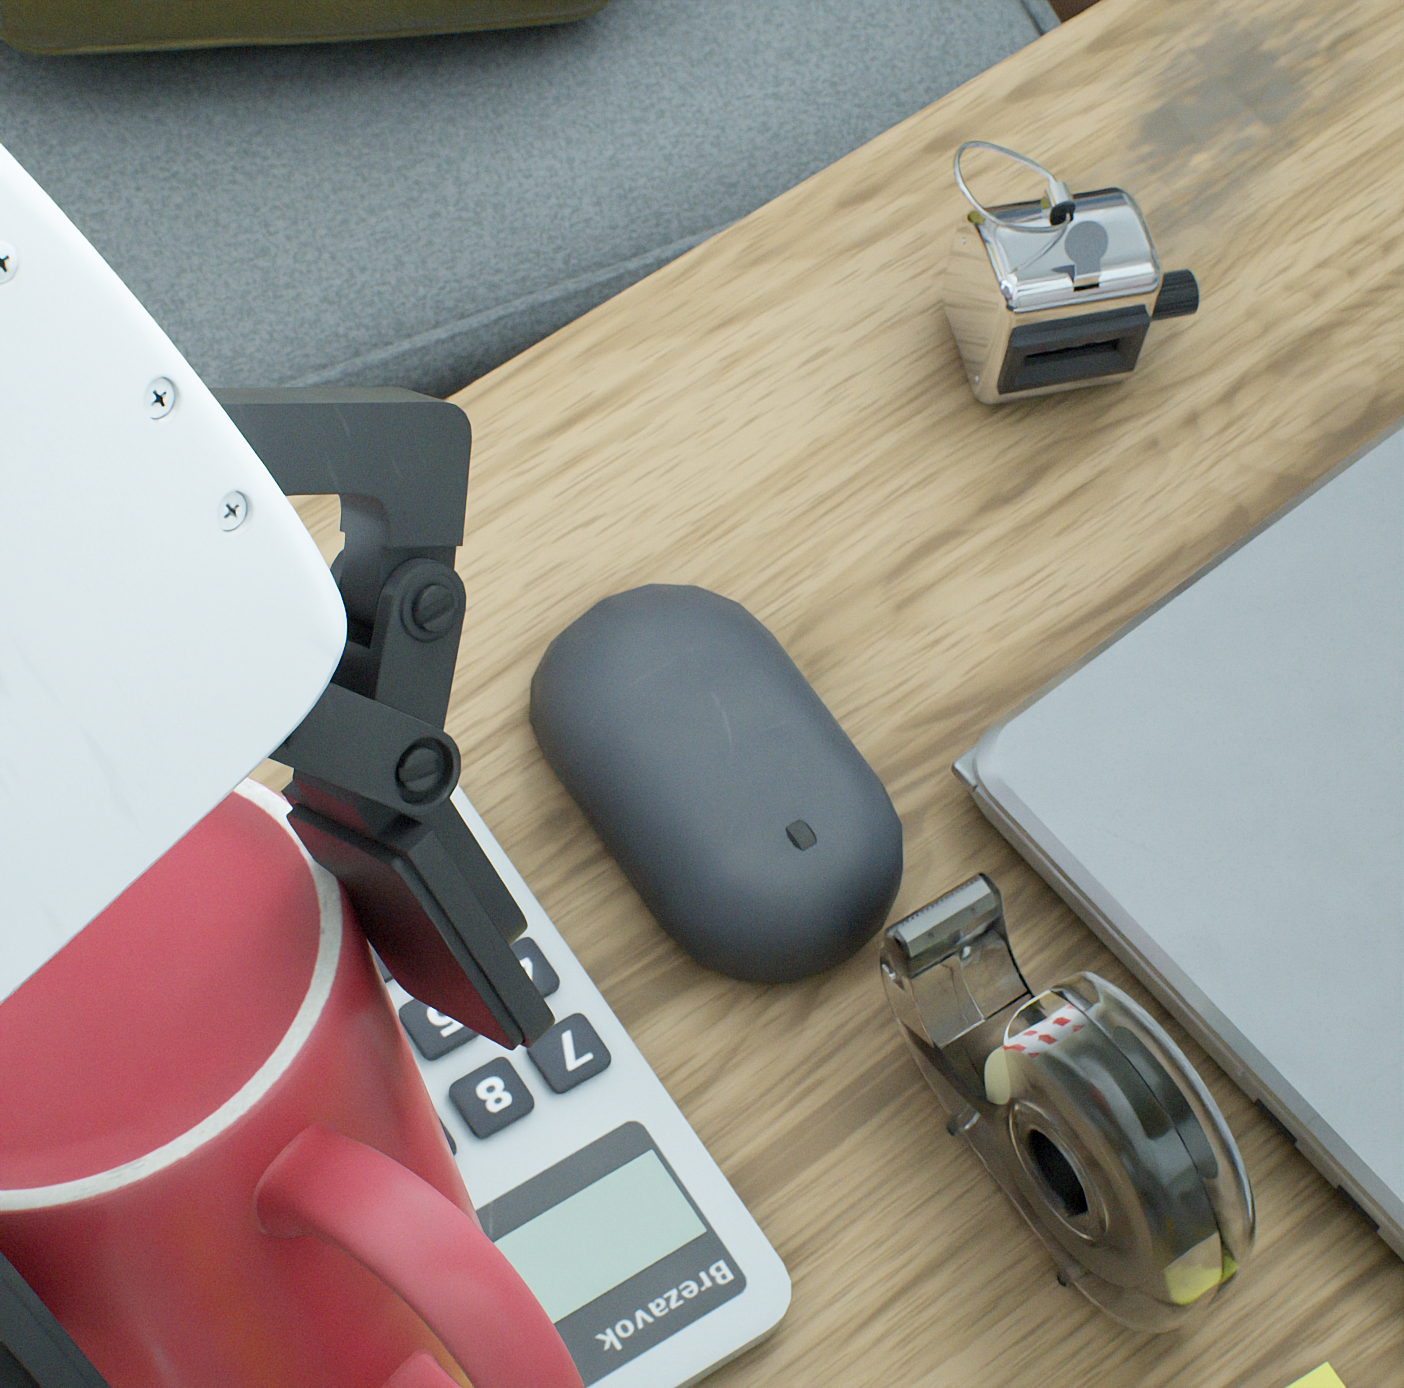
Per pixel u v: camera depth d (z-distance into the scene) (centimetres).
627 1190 74.4
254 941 49.5
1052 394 86.1
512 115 123.4
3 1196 47.0
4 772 42.2
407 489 47.0
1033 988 78.8
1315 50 91.7
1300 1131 76.1
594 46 125.0
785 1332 74.6
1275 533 82.2
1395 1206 74.8
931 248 87.9
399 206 121.4
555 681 79.0
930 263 87.7
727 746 77.1
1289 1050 76.1
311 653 44.9
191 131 123.5
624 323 86.1
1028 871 80.1
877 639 82.6
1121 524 84.6
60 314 41.5
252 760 44.8
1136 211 82.9
